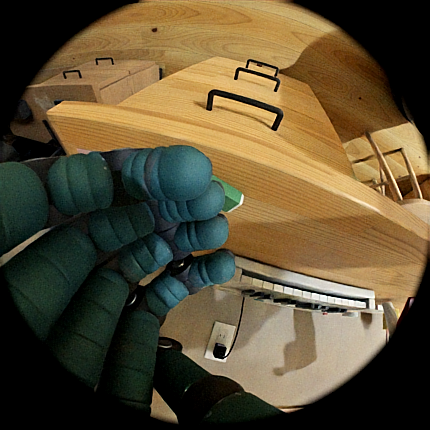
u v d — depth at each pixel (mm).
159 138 112
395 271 164
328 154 204
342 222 125
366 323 463
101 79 388
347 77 434
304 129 233
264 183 119
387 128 501
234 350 404
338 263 192
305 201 120
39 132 576
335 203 111
